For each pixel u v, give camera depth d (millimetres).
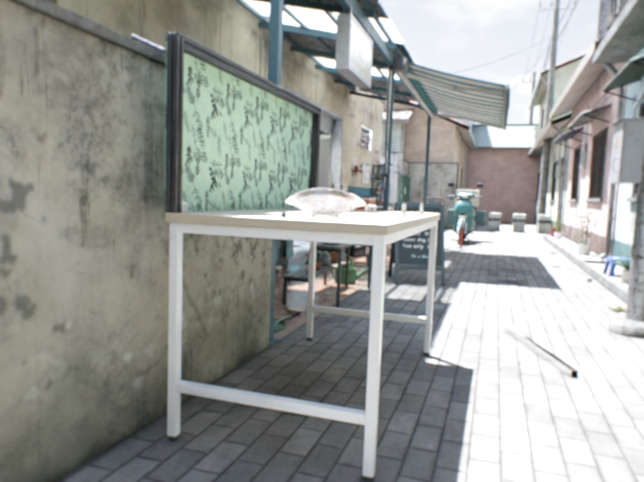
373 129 12363
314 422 2091
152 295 2000
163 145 2006
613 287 5422
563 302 4845
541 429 2103
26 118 1420
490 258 8375
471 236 13411
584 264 7187
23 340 1456
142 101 1872
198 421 2061
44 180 1489
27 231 1446
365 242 1607
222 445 1873
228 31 5647
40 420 1530
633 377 2787
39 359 1513
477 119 9220
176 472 1683
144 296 1954
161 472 1679
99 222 1707
